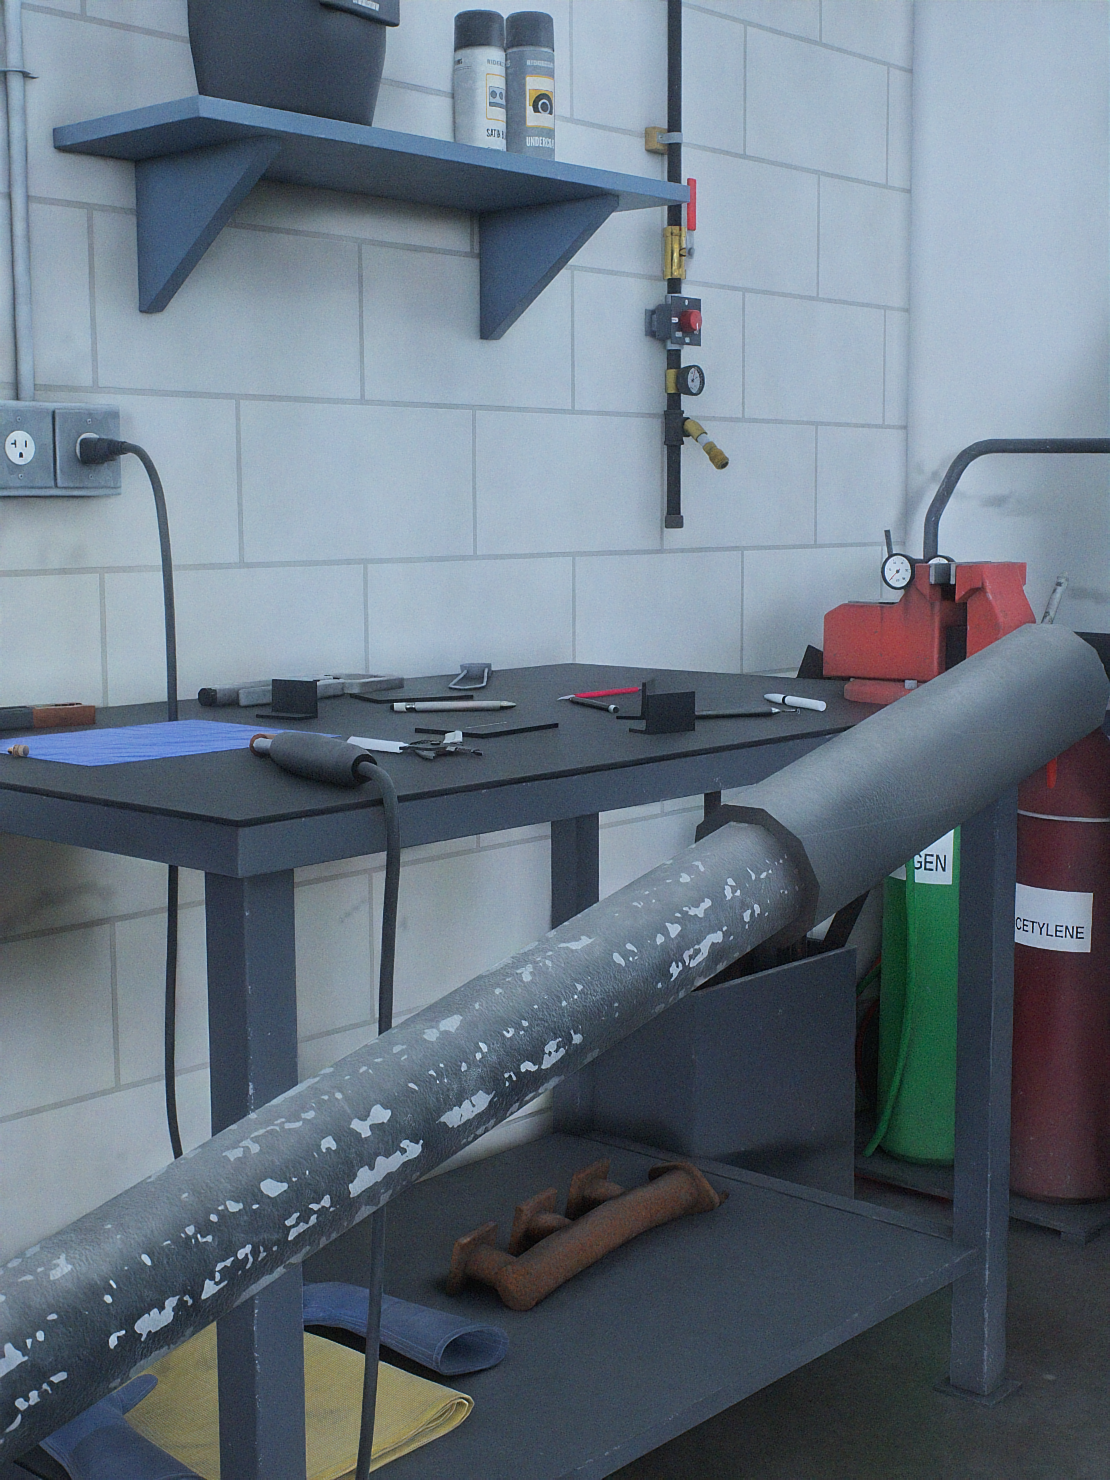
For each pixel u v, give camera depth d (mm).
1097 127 3188
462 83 2463
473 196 2510
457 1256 2223
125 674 2281
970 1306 2394
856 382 3345
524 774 1667
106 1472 1734
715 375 3057
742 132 3063
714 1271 2313
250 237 2369
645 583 2968
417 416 2594
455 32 2468
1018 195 3292
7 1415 236
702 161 2995
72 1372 242
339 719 2103
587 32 2784
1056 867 2920
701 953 331
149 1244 254
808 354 3236
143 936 2327
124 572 2270
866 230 3334
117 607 2266
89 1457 1761
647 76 2886
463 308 2642
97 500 2235
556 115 2749
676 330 2891
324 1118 277
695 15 2957
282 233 2404
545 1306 2215
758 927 344
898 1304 2253
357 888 2577
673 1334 2138
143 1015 2336
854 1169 3149
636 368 2916
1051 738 410
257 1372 1521
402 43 2527
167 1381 2007
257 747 1739
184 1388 1992
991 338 3349
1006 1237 2401
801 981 2877
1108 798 2898
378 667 2575
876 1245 2391
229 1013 1502
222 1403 1553
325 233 2455
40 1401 239
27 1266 249
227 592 2382
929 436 3447
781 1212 2504
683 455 3013
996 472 3366
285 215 2406
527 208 2589
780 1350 2097
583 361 2828
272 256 2396
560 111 2754
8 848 2182
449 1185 2610
